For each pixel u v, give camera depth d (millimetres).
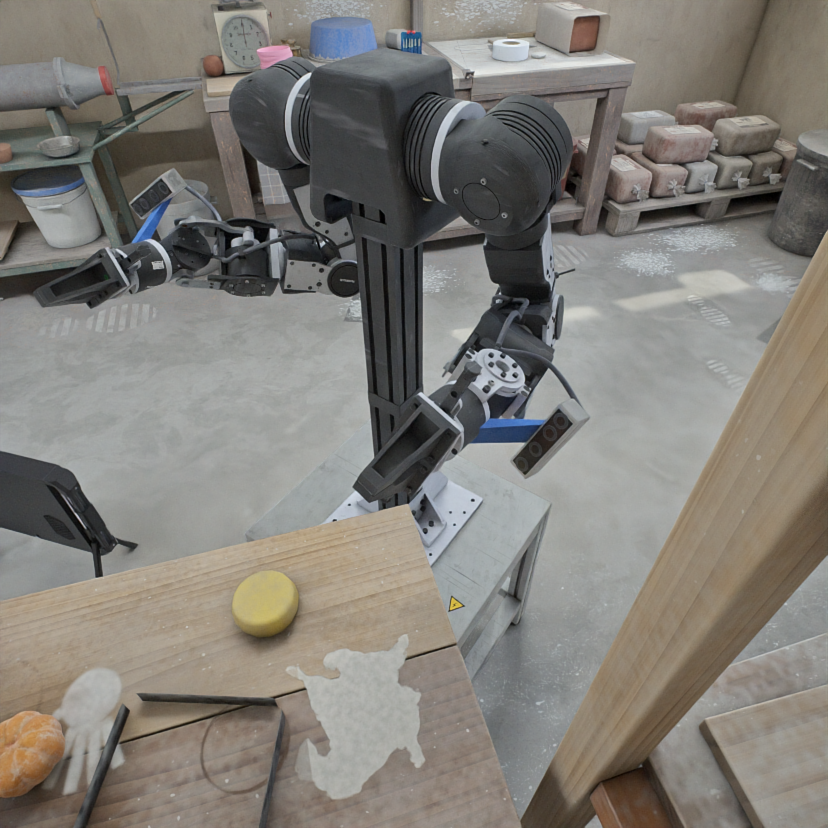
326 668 524
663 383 2107
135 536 1641
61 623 558
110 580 592
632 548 1597
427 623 555
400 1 2682
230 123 2164
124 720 490
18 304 2537
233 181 2305
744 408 201
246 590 551
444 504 1114
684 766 403
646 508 1696
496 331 602
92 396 2084
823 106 2988
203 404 2047
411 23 2726
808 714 413
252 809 446
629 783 413
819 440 175
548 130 519
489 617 1453
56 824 440
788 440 186
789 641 1401
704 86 3393
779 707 416
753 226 3022
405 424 433
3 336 2362
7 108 2160
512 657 1379
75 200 2379
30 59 2447
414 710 497
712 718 411
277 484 1776
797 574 230
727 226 3025
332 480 1174
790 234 2776
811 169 2545
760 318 2405
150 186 720
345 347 2285
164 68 2599
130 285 669
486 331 597
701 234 2961
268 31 2287
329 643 541
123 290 680
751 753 395
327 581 589
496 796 451
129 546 1582
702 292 2556
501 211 535
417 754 472
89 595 580
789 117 3185
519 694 1316
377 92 528
